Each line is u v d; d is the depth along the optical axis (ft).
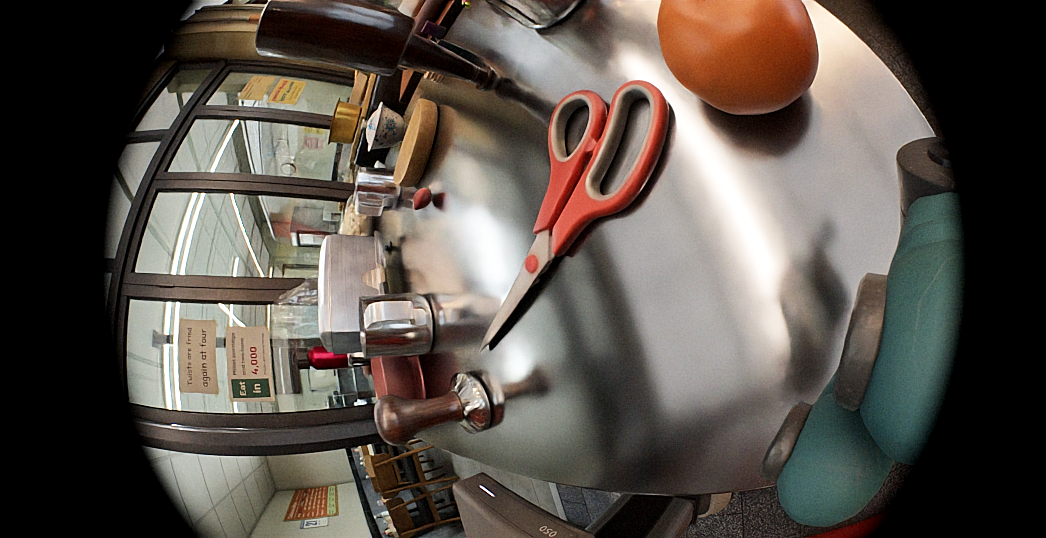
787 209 0.233
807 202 0.212
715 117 0.295
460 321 0.813
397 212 1.471
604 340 0.437
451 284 0.863
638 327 0.392
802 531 0.998
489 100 0.741
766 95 0.172
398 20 0.410
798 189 0.220
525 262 0.536
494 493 1.200
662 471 0.330
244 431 1.432
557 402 0.509
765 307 0.255
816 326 0.201
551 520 0.940
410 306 0.808
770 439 0.221
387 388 0.961
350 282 1.233
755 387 0.253
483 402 0.670
